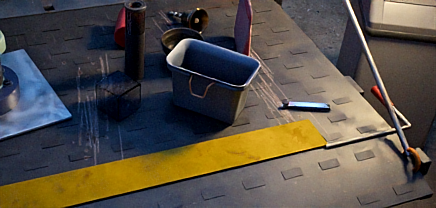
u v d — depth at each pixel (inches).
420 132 100.84
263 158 60.89
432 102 97.18
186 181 58.01
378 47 91.80
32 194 54.80
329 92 70.25
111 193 55.72
